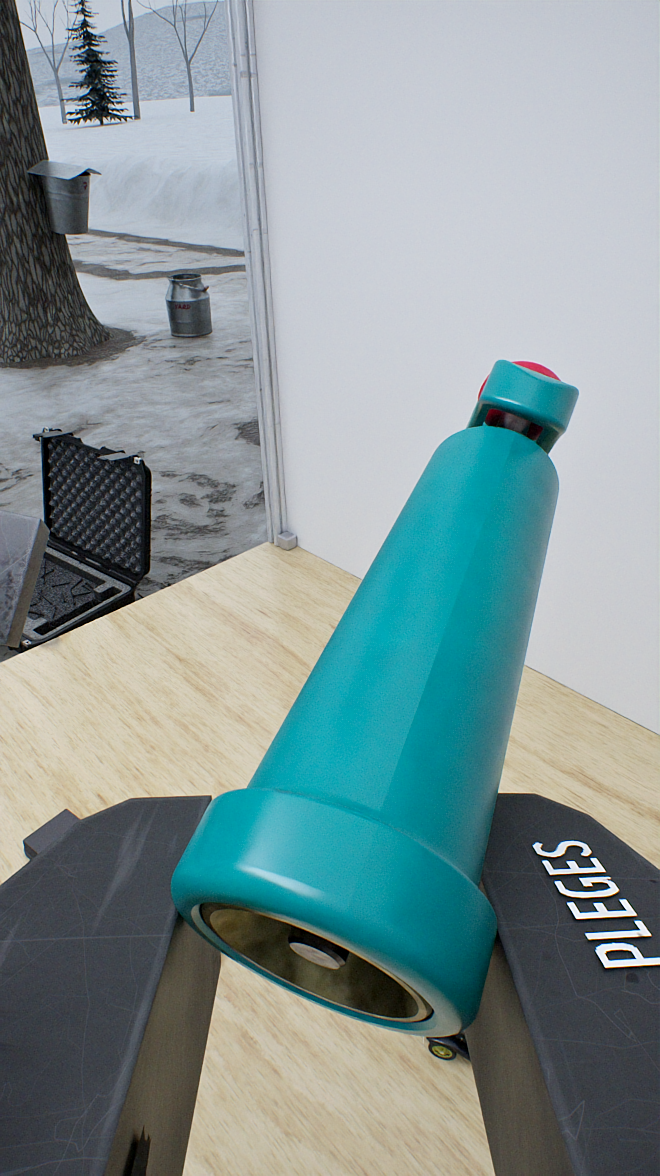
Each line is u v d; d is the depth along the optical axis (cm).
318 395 86.8
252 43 73.3
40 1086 5.5
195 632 85.9
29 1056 5.8
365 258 73.7
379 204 70.0
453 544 8.9
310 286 80.9
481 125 59.7
